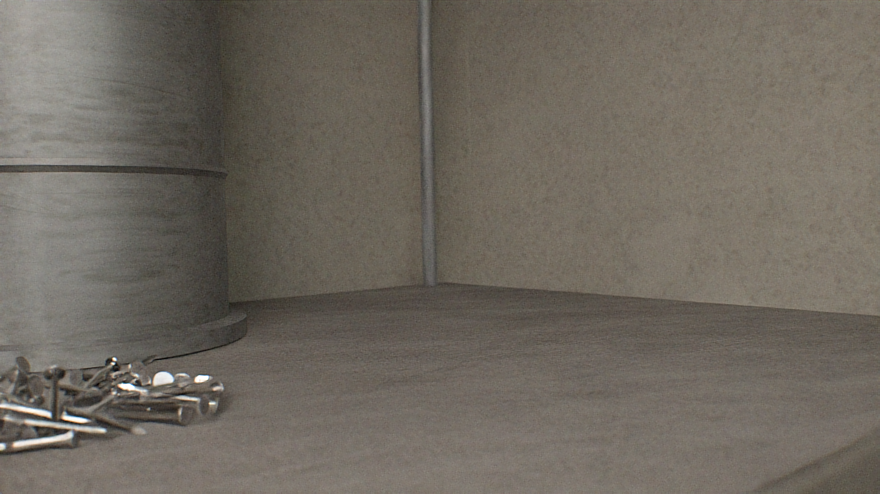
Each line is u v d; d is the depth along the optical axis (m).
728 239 0.750
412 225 0.959
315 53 0.864
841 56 0.664
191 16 0.492
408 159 0.953
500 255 0.987
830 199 0.676
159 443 0.286
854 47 0.656
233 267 0.804
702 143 0.766
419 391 0.362
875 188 0.648
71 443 0.278
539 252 0.936
